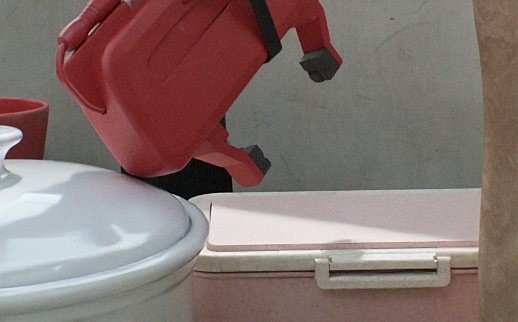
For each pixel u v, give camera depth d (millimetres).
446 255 617
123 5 578
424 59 876
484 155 547
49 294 455
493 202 532
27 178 535
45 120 952
